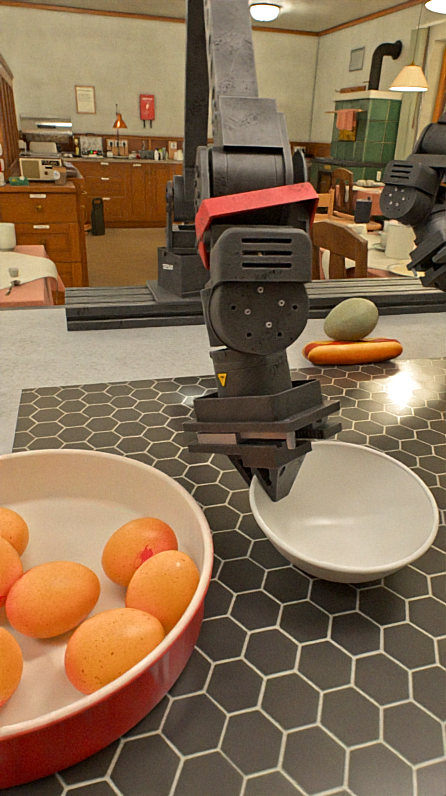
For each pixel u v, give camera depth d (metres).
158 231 7.107
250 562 0.401
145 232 6.999
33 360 0.740
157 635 0.297
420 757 0.279
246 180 0.369
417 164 0.705
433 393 0.684
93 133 6.805
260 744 0.282
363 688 0.312
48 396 0.637
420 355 0.813
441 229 0.729
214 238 0.360
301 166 0.383
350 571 0.335
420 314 1.006
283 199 0.362
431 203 0.744
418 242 0.779
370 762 0.275
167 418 0.598
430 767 0.274
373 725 0.293
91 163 6.735
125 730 0.280
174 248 0.861
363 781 0.267
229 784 0.264
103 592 0.369
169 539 0.359
